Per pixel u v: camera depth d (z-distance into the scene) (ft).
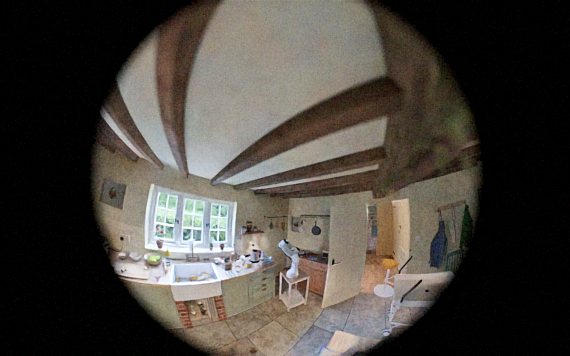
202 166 3.042
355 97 0.673
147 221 1.945
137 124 0.693
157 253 1.677
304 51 0.487
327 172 2.334
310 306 3.028
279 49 0.479
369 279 4.118
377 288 2.896
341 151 1.938
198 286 1.675
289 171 3.049
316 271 4.768
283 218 8.013
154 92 0.452
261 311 2.591
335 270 3.658
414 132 0.453
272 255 6.767
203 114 1.067
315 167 2.489
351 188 4.267
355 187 4.149
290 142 1.277
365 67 0.486
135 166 1.734
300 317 2.283
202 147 1.890
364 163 1.735
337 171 2.239
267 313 2.503
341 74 0.627
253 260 4.432
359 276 3.611
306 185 4.324
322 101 0.935
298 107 1.085
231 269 3.289
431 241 1.646
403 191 3.809
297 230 8.036
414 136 0.470
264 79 0.751
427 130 0.289
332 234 4.374
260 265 4.212
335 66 0.568
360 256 4.032
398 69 0.276
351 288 3.246
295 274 4.009
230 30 0.266
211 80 0.656
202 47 0.317
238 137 1.652
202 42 0.276
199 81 0.620
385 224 7.945
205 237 4.164
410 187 3.527
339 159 2.114
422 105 0.249
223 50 0.411
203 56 0.398
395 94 0.424
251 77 0.718
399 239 5.061
